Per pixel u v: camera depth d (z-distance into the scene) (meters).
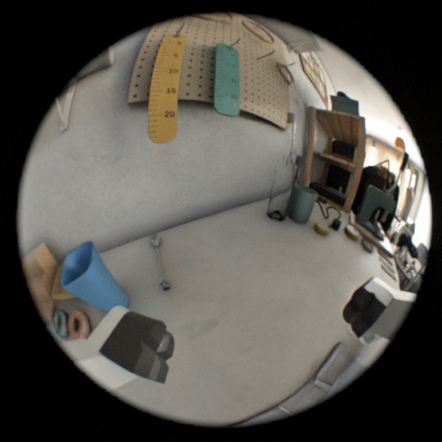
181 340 0.089
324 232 0.254
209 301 0.141
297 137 0.430
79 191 0.116
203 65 0.104
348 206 0.389
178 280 0.166
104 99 0.059
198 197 0.307
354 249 0.199
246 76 0.158
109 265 0.161
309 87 0.288
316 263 0.187
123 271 0.159
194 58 0.082
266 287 0.159
